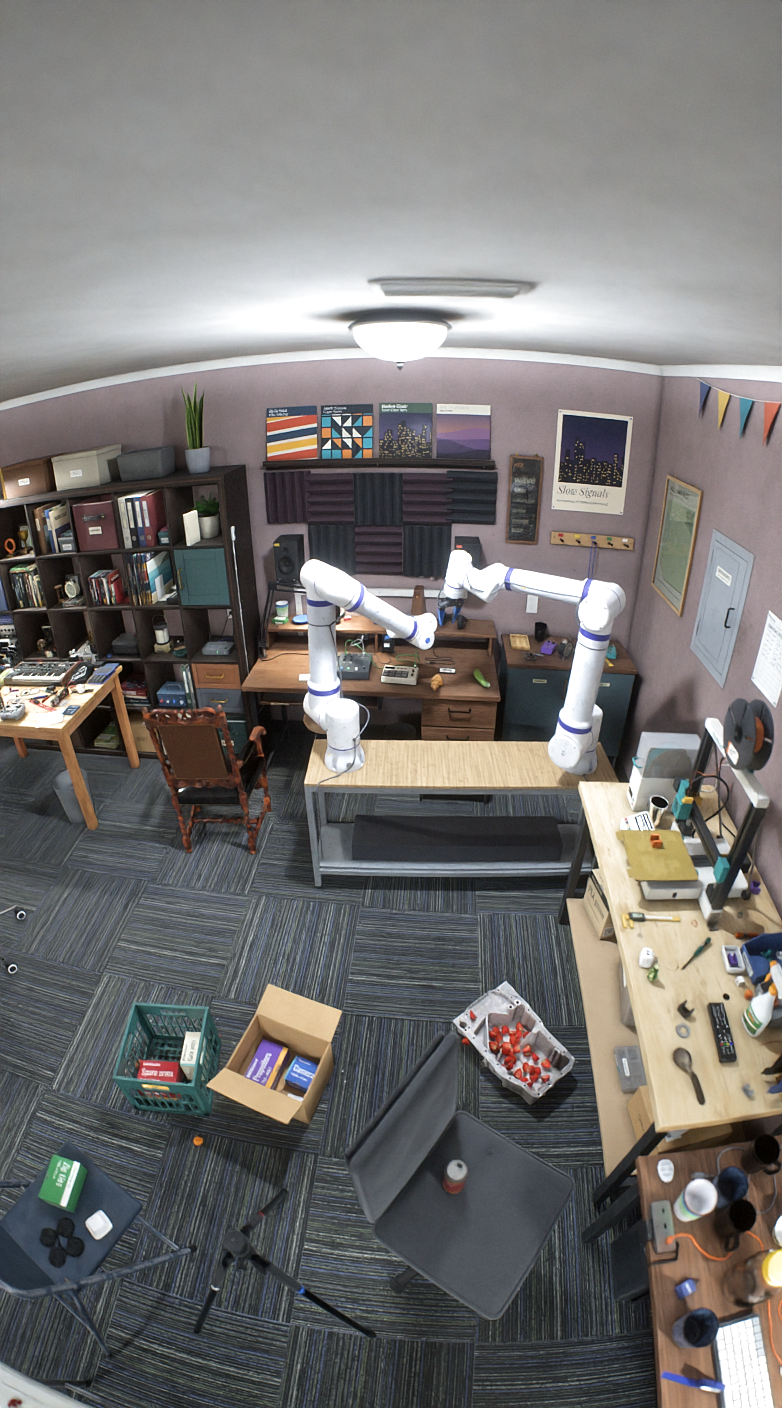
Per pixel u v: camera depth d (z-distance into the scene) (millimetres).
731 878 1562
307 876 3006
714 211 404
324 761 2734
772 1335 669
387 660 3452
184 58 200
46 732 2956
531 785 2548
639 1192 1073
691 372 2339
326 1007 2100
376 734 4106
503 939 2629
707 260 584
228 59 210
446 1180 1279
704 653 2419
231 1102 1957
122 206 429
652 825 1957
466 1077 2052
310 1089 1852
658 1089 1227
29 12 120
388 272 908
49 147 265
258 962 2538
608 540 3238
